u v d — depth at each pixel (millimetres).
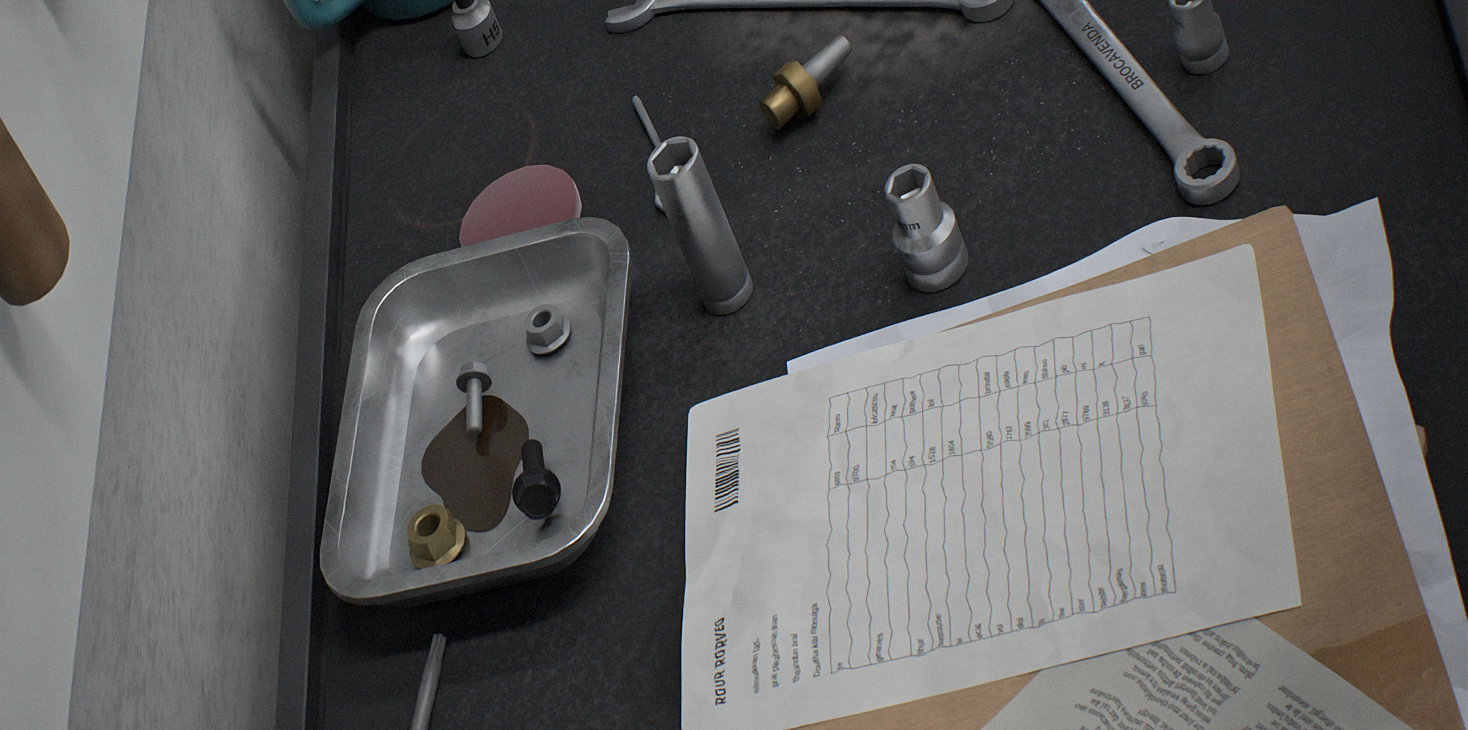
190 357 1304
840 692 1093
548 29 1404
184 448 1272
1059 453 1122
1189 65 1227
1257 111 1204
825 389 1190
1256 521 1070
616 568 1185
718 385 1224
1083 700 1051
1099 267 1184
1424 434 1073
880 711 1082
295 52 1537
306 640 1208
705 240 1226
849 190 1264
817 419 1181
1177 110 1212
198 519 1267
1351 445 1074
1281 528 1064
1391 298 1119
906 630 1099
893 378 1179
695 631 1140
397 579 1181
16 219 1022
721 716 1110
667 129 1331
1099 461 1113
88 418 1108
